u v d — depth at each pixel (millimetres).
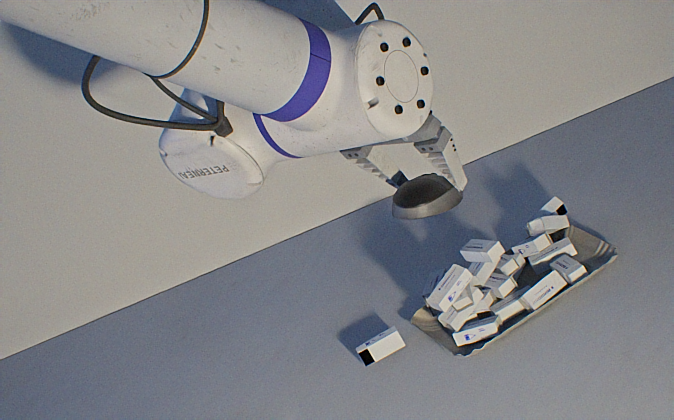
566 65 2014
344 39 1365
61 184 2143
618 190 1815
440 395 1614
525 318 1640
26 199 2157
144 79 2068
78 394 2039
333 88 1352
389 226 2028
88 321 2231
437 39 2013
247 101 1322
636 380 1472
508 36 2004
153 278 2193
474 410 1559
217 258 2172
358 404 1677
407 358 1712
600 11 1980
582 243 1734
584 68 2014
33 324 2240
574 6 1980
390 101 1359
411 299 1826
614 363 1513
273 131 1415
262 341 1917
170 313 2123
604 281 1654
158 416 1876
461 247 1880
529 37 2002
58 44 2057
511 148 2057
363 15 1655
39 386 2121
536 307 1647
